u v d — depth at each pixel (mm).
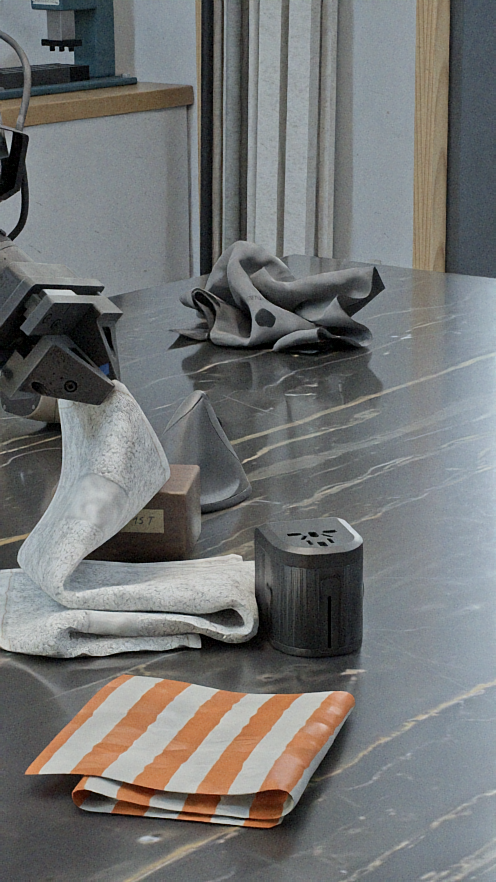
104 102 3317
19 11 3694
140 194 3434
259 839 987
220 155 3414
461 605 1299
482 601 1306
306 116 3227
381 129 3275
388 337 2062
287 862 964
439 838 986
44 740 1102
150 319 2158
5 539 1439
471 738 1099
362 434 1702
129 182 3408
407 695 1157
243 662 1208
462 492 1538
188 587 1233
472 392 1838
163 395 1838
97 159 3339
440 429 1715
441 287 2312
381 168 3291
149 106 3403
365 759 1074
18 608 1289
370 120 3285
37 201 3245
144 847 980
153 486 1331
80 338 1282
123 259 3425
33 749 1091
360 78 3280
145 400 1821
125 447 1262
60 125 3260
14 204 3206
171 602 1228
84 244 3345
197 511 1423
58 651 1211
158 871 956
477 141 3230
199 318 2161
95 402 1269
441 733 1106
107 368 1277
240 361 1965
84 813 1016
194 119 3502
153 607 1229
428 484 1559
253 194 3357
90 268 3365
